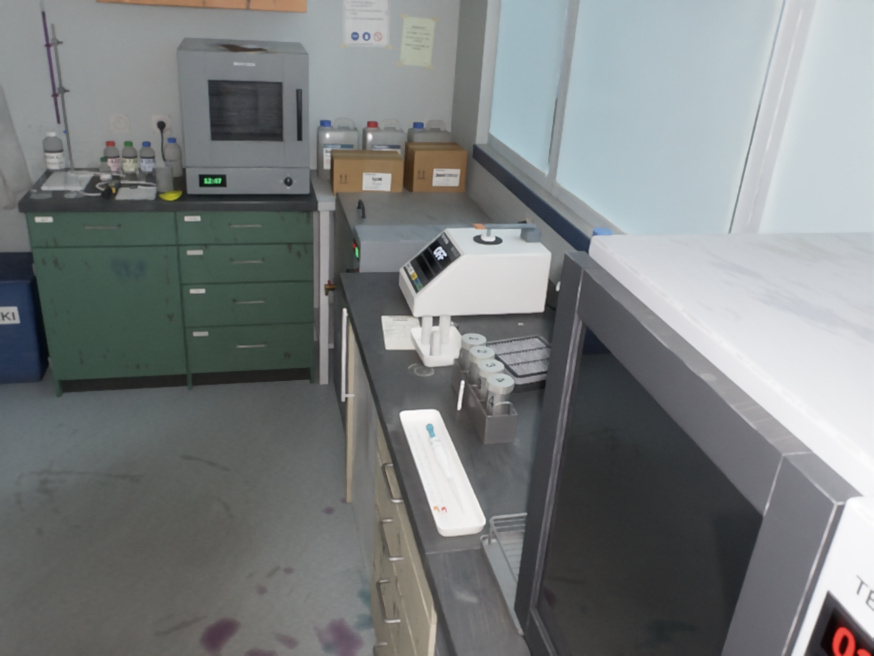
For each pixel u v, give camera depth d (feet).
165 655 7.234
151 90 11.219
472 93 11.170
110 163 11.193
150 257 10.528
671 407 2.238
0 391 11.224
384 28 11.552
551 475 3.192
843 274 2.720
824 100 4.562
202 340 11.212
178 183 11.012
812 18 4.678
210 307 11.023
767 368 2.014
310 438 10.628
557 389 3.080
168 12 10.836
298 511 9.221
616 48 7.082
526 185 9.145
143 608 7.729
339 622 7.723
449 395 6.075
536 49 9.018
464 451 5.388
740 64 5.321
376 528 6.863
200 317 11.055
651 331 2.338
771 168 5.097
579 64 7.877
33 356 11.294
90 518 8.882
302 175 10.608
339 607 7.901
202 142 10.103
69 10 10.563
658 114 6.405
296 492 9.544
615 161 7.187
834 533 1.649
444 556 4.421
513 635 3.929
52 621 7.511
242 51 9.804
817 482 1.675
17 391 11.252
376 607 7.055
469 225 9.002
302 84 10.066
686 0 5.937
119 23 10.762
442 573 4.297
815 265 2.790
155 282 10.692
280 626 7.630
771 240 3.031
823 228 4.610
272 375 11.924
